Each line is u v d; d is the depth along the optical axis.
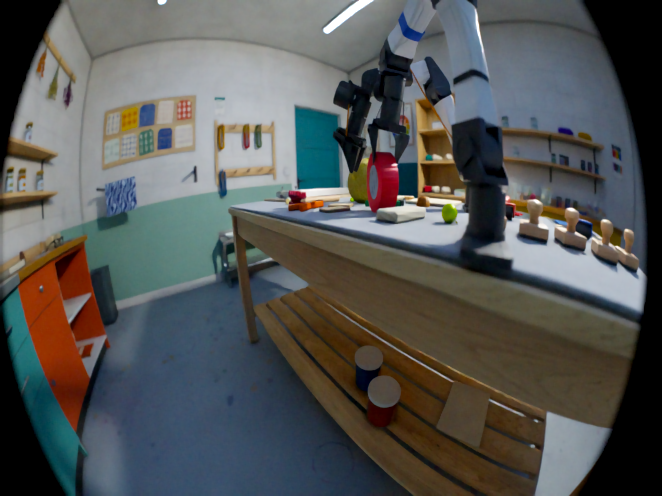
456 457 0.410
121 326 1.358
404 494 0.492
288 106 2.796
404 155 2.841
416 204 0.708
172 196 2.005
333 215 0.539
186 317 1.716
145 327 1.451
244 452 0.698
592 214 0.552
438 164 2.270
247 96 2.387
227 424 0.822
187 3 1.116
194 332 1.519
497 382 0.185
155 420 0.691
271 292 2.253
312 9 1.755
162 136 1.781
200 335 1.493
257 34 2.076
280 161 2.871
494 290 0.168
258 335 1.556
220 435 0.753
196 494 0.439
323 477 0.618
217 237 2.454
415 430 0.561
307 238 0.477
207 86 2.018
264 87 2.509
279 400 1.007
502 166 0.216
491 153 0.206
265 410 0.939
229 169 2.408
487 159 0.209
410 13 0.281
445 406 0.602
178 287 2.172
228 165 2.410
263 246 0.870
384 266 0.302
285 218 0.587
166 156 1.874
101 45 0.718
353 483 0.583
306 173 3.267
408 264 0.266
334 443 0.770
